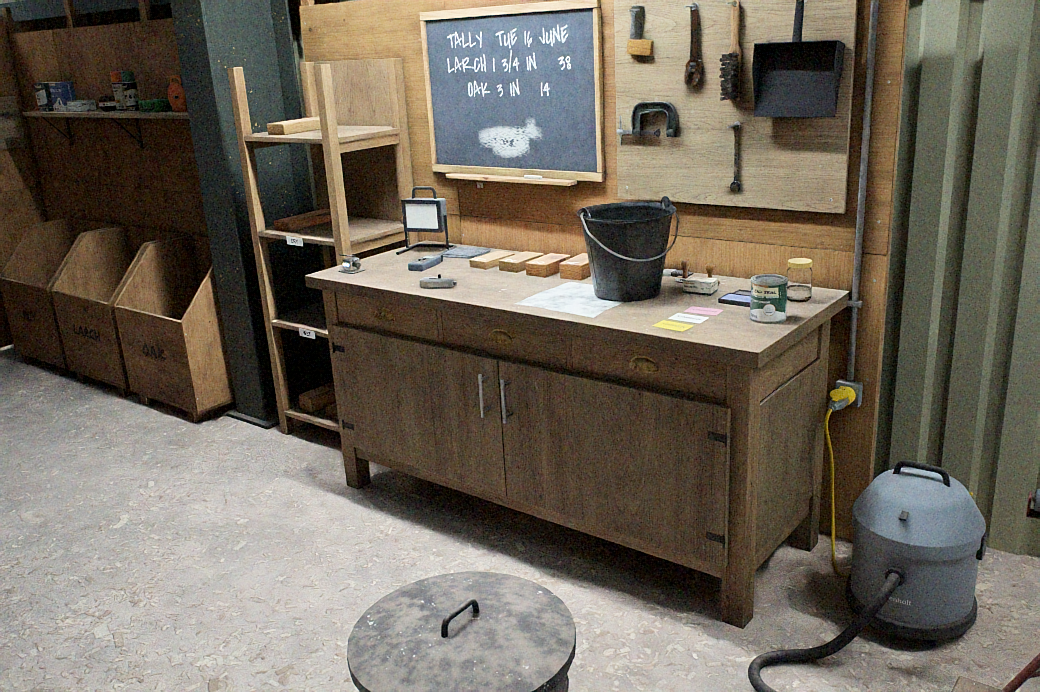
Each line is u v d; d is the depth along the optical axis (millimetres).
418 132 3811
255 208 3950
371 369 3419
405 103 3804
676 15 2954
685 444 2643
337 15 3905
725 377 2527
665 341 2561
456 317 3101
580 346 2808
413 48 3697
